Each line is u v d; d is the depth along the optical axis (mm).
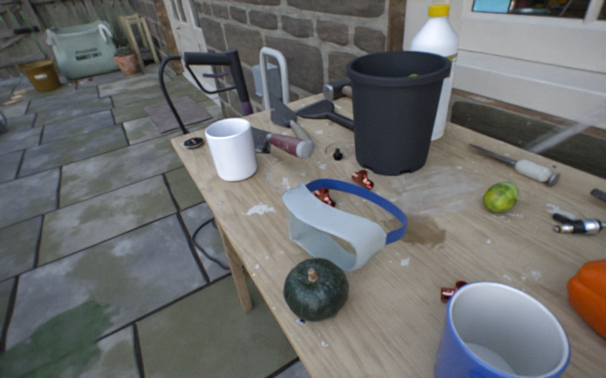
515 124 657
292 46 1318
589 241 416
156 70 4425
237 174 591
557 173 500
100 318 1249
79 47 4264
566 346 223
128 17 4871
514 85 664
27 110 3493
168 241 1575
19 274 1488
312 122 796
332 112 787
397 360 317
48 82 3995
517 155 594
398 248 436
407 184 552
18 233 1731
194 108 3038
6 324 1270
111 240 1617
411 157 551
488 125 708
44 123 3097
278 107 825
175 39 3867
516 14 724
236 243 472
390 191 540
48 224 1773
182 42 3696
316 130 757
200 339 1141
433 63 552
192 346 1122
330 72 1152
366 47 949
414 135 525
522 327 271
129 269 1446
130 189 1993
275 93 1547
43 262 1533
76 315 1270
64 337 1195
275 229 489
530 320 262
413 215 487
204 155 705
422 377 302
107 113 3170
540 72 656
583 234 426
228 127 619
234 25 1782
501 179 540
